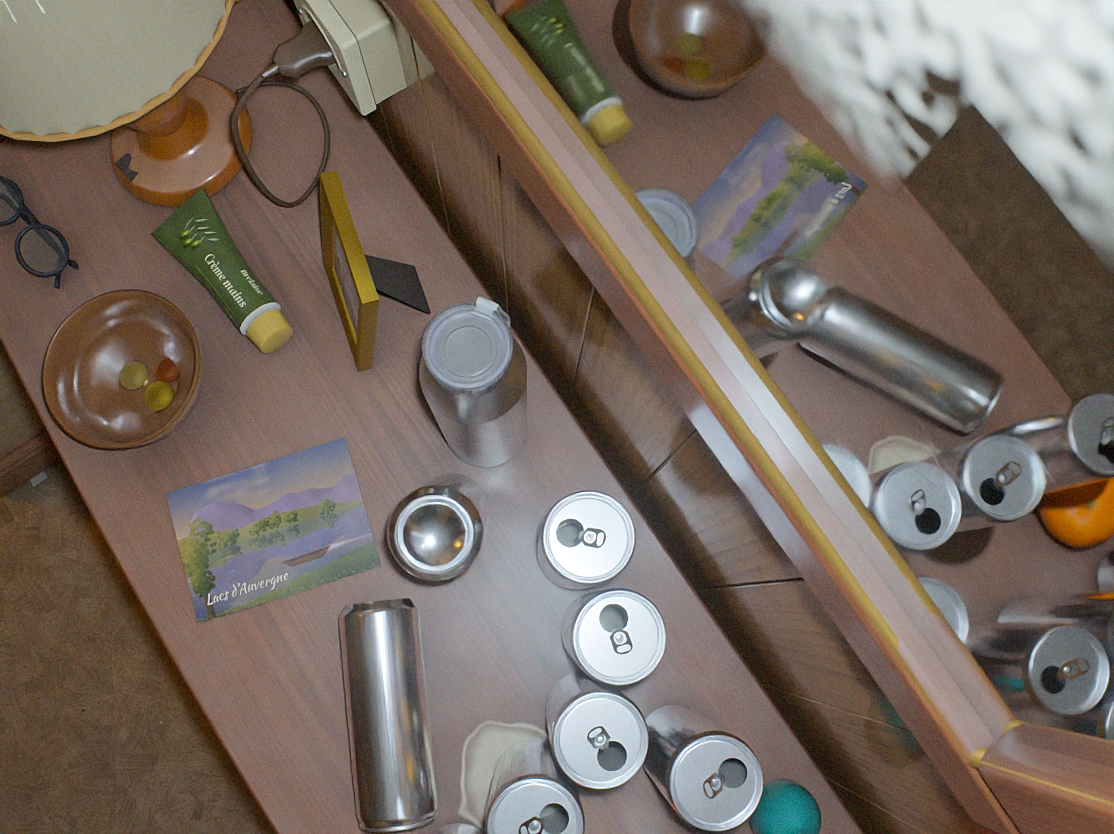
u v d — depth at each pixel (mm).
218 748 1384
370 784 588
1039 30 128
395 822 581
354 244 584
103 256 721
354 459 691
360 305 580
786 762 652
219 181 726
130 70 513
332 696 652
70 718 1384
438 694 655
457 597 671
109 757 1374
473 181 595
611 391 597
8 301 710
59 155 740
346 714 650
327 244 676
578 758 504
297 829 630
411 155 742
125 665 1407
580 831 492
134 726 1386
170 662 1411
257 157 745
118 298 658
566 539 675
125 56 504
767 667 669
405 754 593
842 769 642
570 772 501
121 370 691
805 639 520
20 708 1384
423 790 595
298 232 731
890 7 154
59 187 733
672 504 633
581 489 692
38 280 715
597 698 512
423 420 700
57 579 1432
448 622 667
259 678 653
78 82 497
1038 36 129
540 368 714
